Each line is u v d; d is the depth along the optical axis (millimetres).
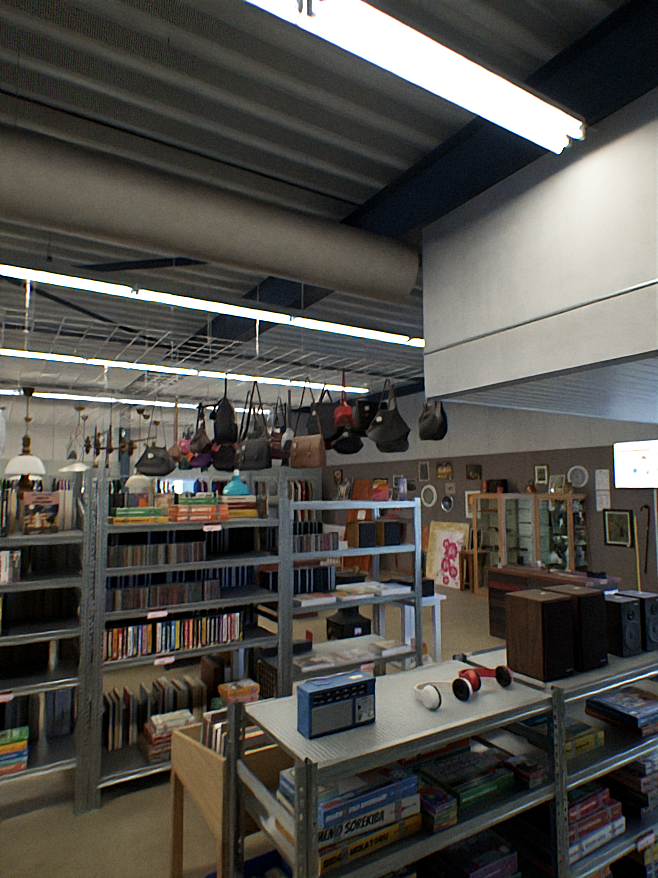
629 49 2602
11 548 3476
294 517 13904
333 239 3433
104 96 3306
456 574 10235
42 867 2698
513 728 2148
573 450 8497
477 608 8461
